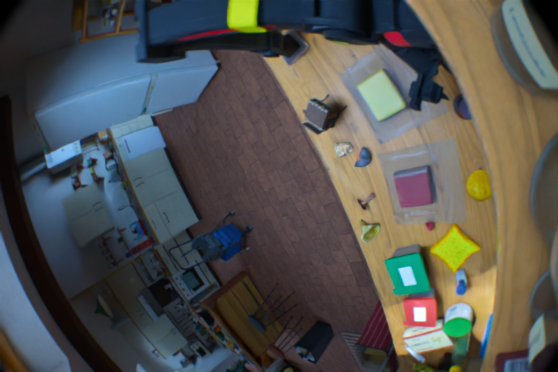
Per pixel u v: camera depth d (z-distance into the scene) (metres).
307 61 0.516
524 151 0.082
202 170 2.930
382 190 0.543
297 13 0.163
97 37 0.889
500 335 0.123
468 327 0.397
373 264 0.658
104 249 2.834
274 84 1.619
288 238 2.325
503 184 0.105
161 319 3.606
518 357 0.091
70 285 2.263
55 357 0.395
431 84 0.224
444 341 0.490
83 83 0.996
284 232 2.326
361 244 0.661
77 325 0.916
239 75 1.799
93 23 0.912
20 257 0.691
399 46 0.194
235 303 3.023
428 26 0.097
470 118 0.260
